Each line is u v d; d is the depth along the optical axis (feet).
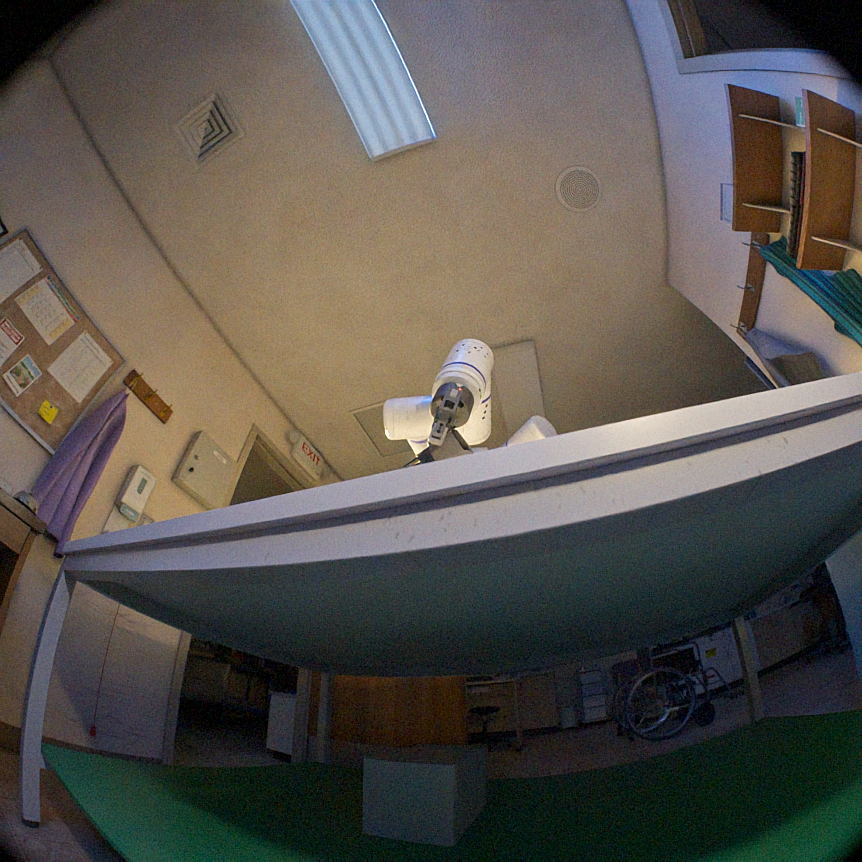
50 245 2.219
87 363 3.148
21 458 2.158
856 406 0.544
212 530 1.132
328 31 1.887
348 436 8.552
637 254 4.731
